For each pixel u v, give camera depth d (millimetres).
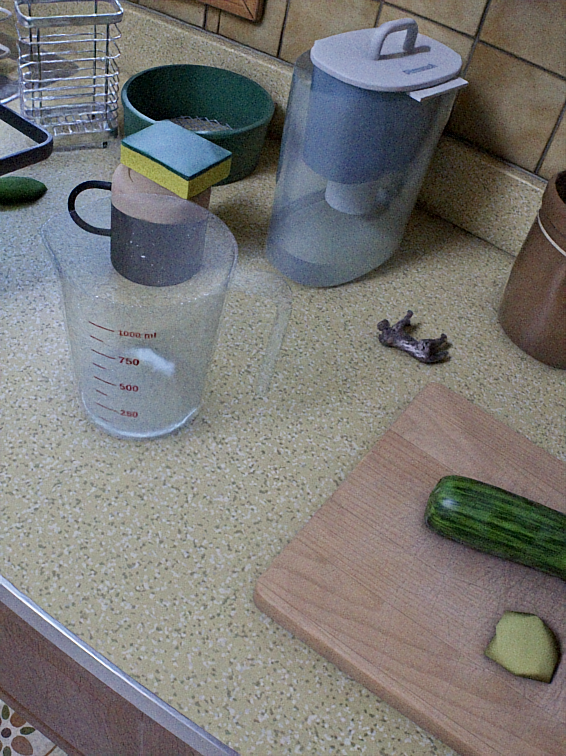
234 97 833
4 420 522
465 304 710
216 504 509
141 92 796
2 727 1166
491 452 557
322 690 430
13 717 1182
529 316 649
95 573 456
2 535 461
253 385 590
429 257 752
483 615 460
